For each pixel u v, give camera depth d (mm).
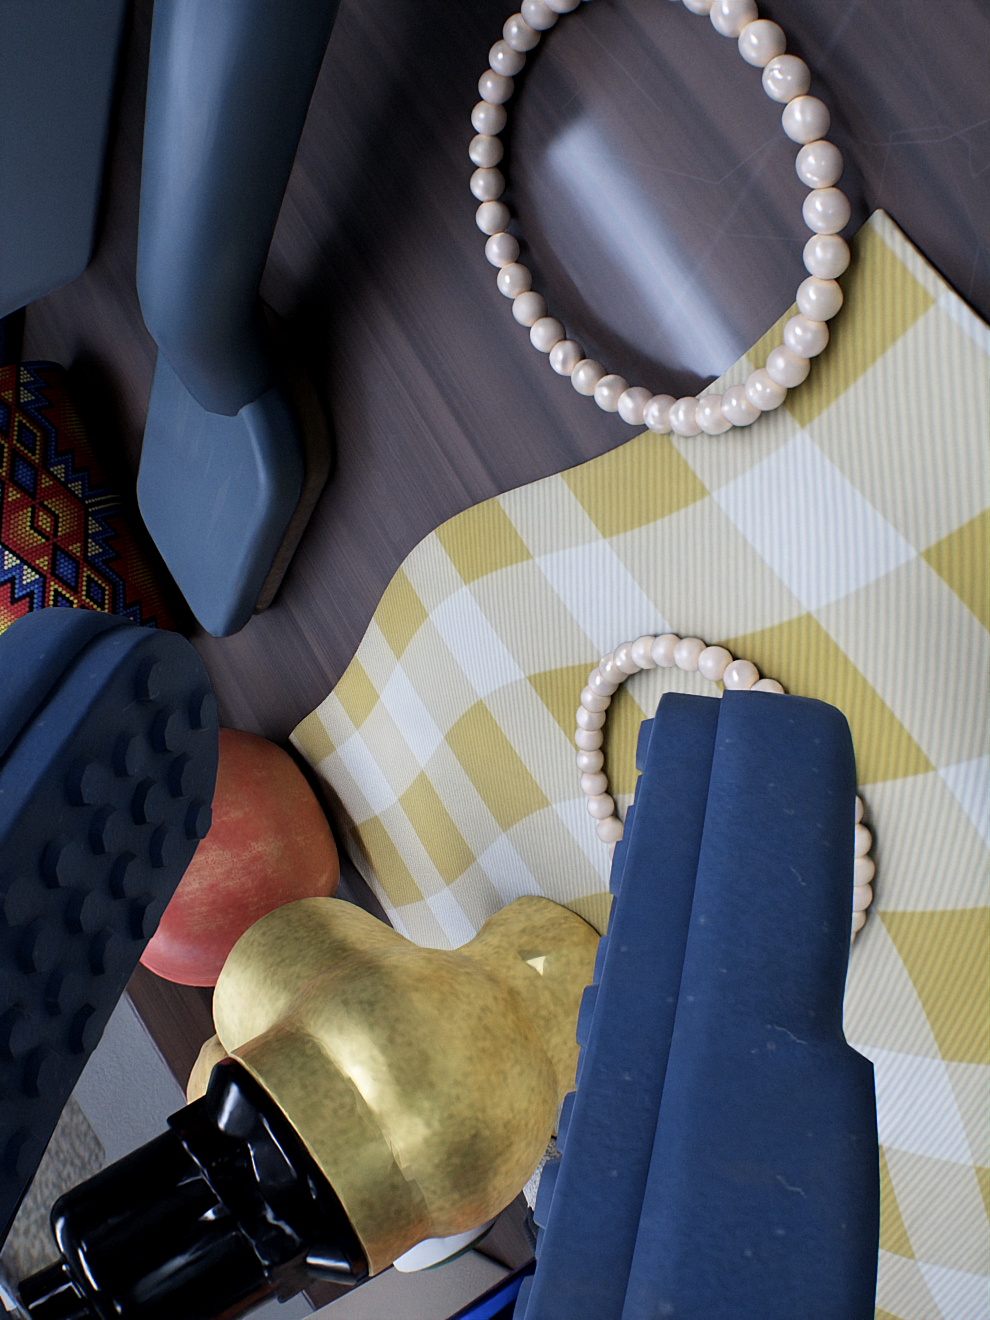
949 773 147
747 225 136
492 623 229
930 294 116
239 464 253
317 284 230
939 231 115
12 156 260
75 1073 63
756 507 155
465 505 221
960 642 136
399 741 295
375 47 179
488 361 194
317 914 273
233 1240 202
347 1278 214
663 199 145
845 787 55
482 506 213
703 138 135
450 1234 225
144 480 318
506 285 170
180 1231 200
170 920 319
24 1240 219
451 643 247
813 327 127
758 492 154
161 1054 661
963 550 130
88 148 278
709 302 147
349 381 237
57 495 372
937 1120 178
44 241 302
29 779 57
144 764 67
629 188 149
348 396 240
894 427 129
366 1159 209
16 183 271
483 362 195
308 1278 218
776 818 52
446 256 190
